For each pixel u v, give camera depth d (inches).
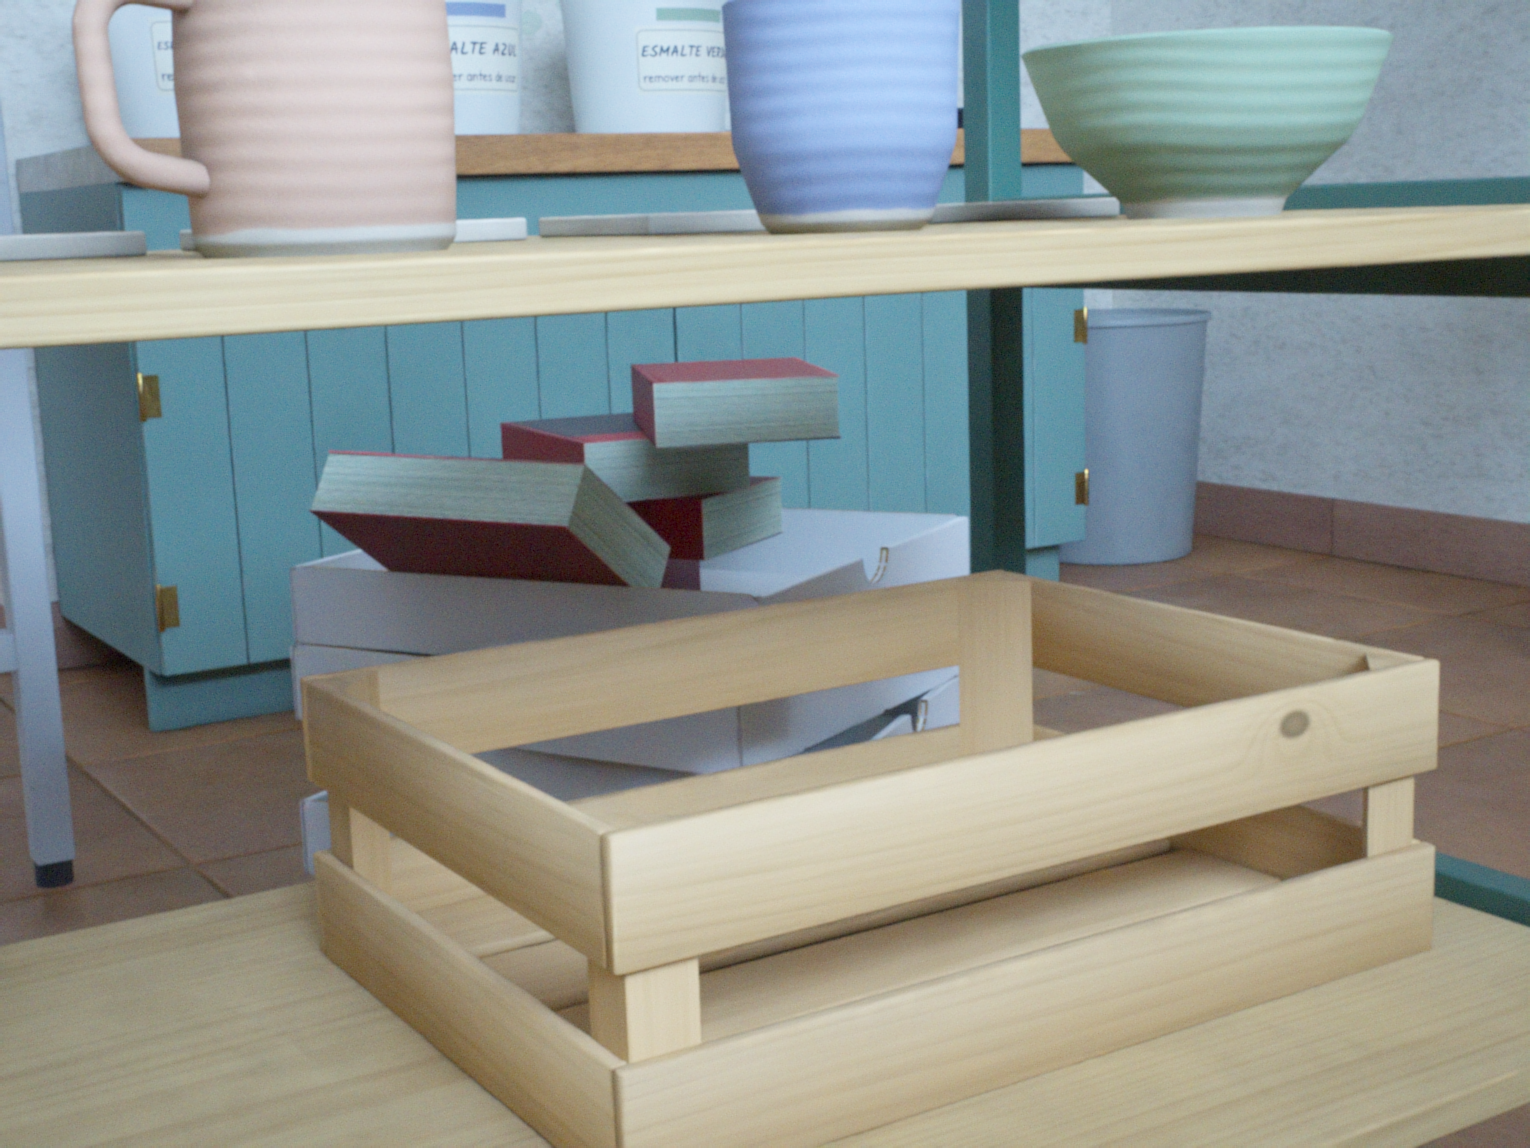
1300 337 118.17
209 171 22.79
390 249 23.05
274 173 22.45
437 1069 31.42
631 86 95.07
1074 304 106.18
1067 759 29.86
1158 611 39.38
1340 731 32.92
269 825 71.84
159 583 82.63
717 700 40.18
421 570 55.27
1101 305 131.11
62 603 97.54
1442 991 33.09
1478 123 105.91
